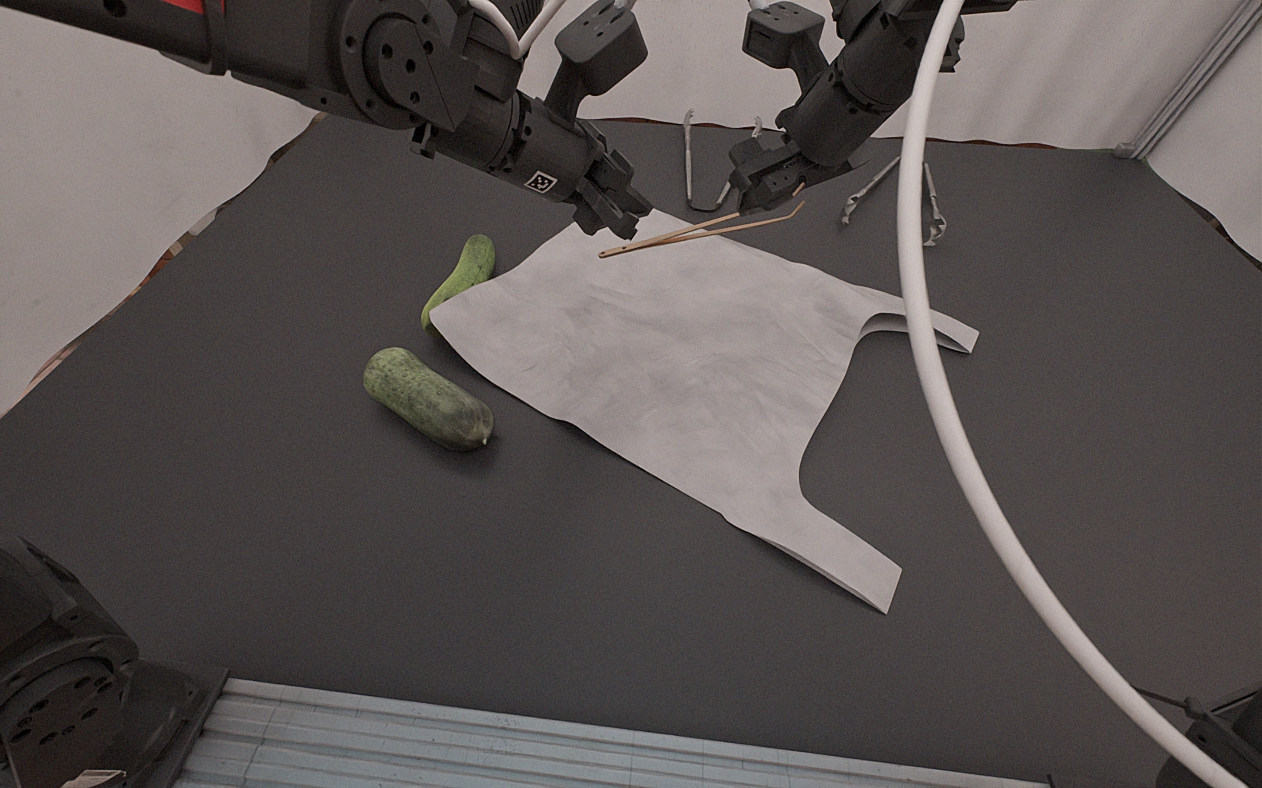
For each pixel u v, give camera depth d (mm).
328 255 644
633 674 355
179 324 563
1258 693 198
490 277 622
